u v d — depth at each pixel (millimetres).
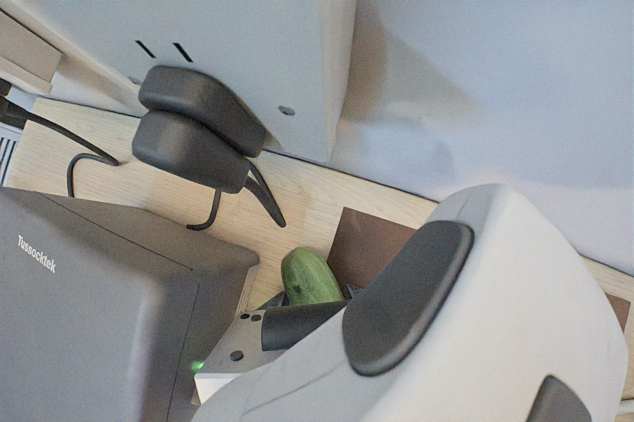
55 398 80
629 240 123
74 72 158
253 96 61
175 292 94
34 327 84
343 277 223
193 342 122
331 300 182
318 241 228
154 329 85
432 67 71
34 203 104
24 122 794
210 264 135
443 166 145
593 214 116
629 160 62
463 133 101
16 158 272
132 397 80
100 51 52
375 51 73
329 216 230
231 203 238
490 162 116
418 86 83
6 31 81
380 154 163
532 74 56
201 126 59
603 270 202
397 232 223
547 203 133
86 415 79
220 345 101
